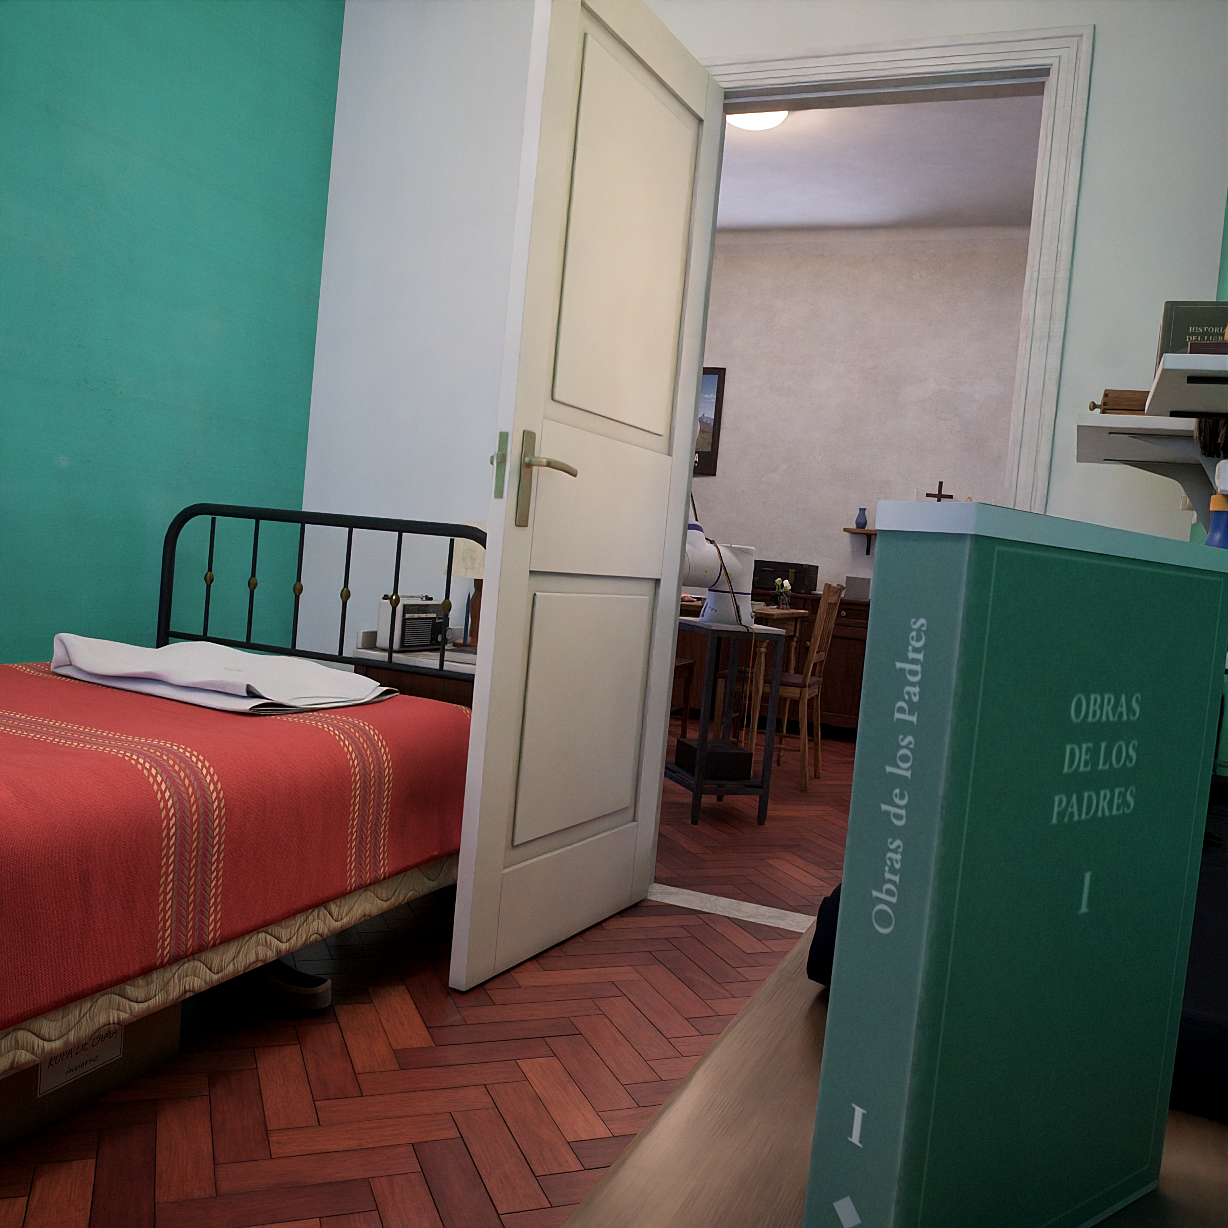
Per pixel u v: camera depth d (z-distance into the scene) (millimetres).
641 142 2472
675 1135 383
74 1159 1498
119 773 1533
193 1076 1761
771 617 4493
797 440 6569
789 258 6576
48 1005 1393
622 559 2592
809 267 6530
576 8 2167
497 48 3088
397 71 3218
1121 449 1948
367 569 3274
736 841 3649
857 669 6017
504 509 2139
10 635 2475
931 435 6269
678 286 2730
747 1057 451
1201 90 2406
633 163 2449
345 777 1947
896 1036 282
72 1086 1612
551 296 2200
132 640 2805
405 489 3220
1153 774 341
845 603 6030
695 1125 392
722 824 3875
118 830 1481
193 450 2929
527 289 2122
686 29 2870
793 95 2807
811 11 2742
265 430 3178
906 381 6319
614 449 2501
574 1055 1972
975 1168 300
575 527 2383
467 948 2182
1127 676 325
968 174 5355
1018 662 288
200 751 1699
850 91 2750
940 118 4743
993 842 289
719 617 3919
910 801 282
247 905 1731
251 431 3125
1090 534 303
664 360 2689
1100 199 2490
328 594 3330
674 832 3695
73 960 1425
